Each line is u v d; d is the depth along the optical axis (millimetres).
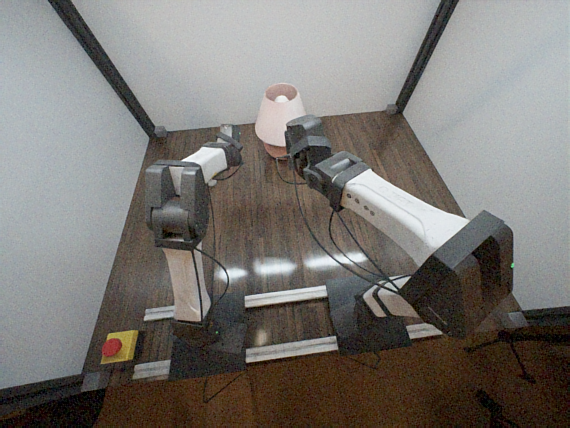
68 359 545
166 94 897
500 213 659
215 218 802
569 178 495
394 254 720
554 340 999
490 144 665
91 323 619
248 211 814
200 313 454
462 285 205
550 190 532
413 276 256
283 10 710
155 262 722
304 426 1135
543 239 558
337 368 1256
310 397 1194
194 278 430
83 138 664
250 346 597
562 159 504
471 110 714
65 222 578
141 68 804
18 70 509
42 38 574
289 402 1185
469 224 229
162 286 682
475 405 1164
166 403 1193
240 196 849
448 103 801
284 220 792
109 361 541
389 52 861
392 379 1226
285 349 570
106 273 691
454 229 236
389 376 1233
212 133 1035
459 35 726
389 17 761
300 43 797
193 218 370
